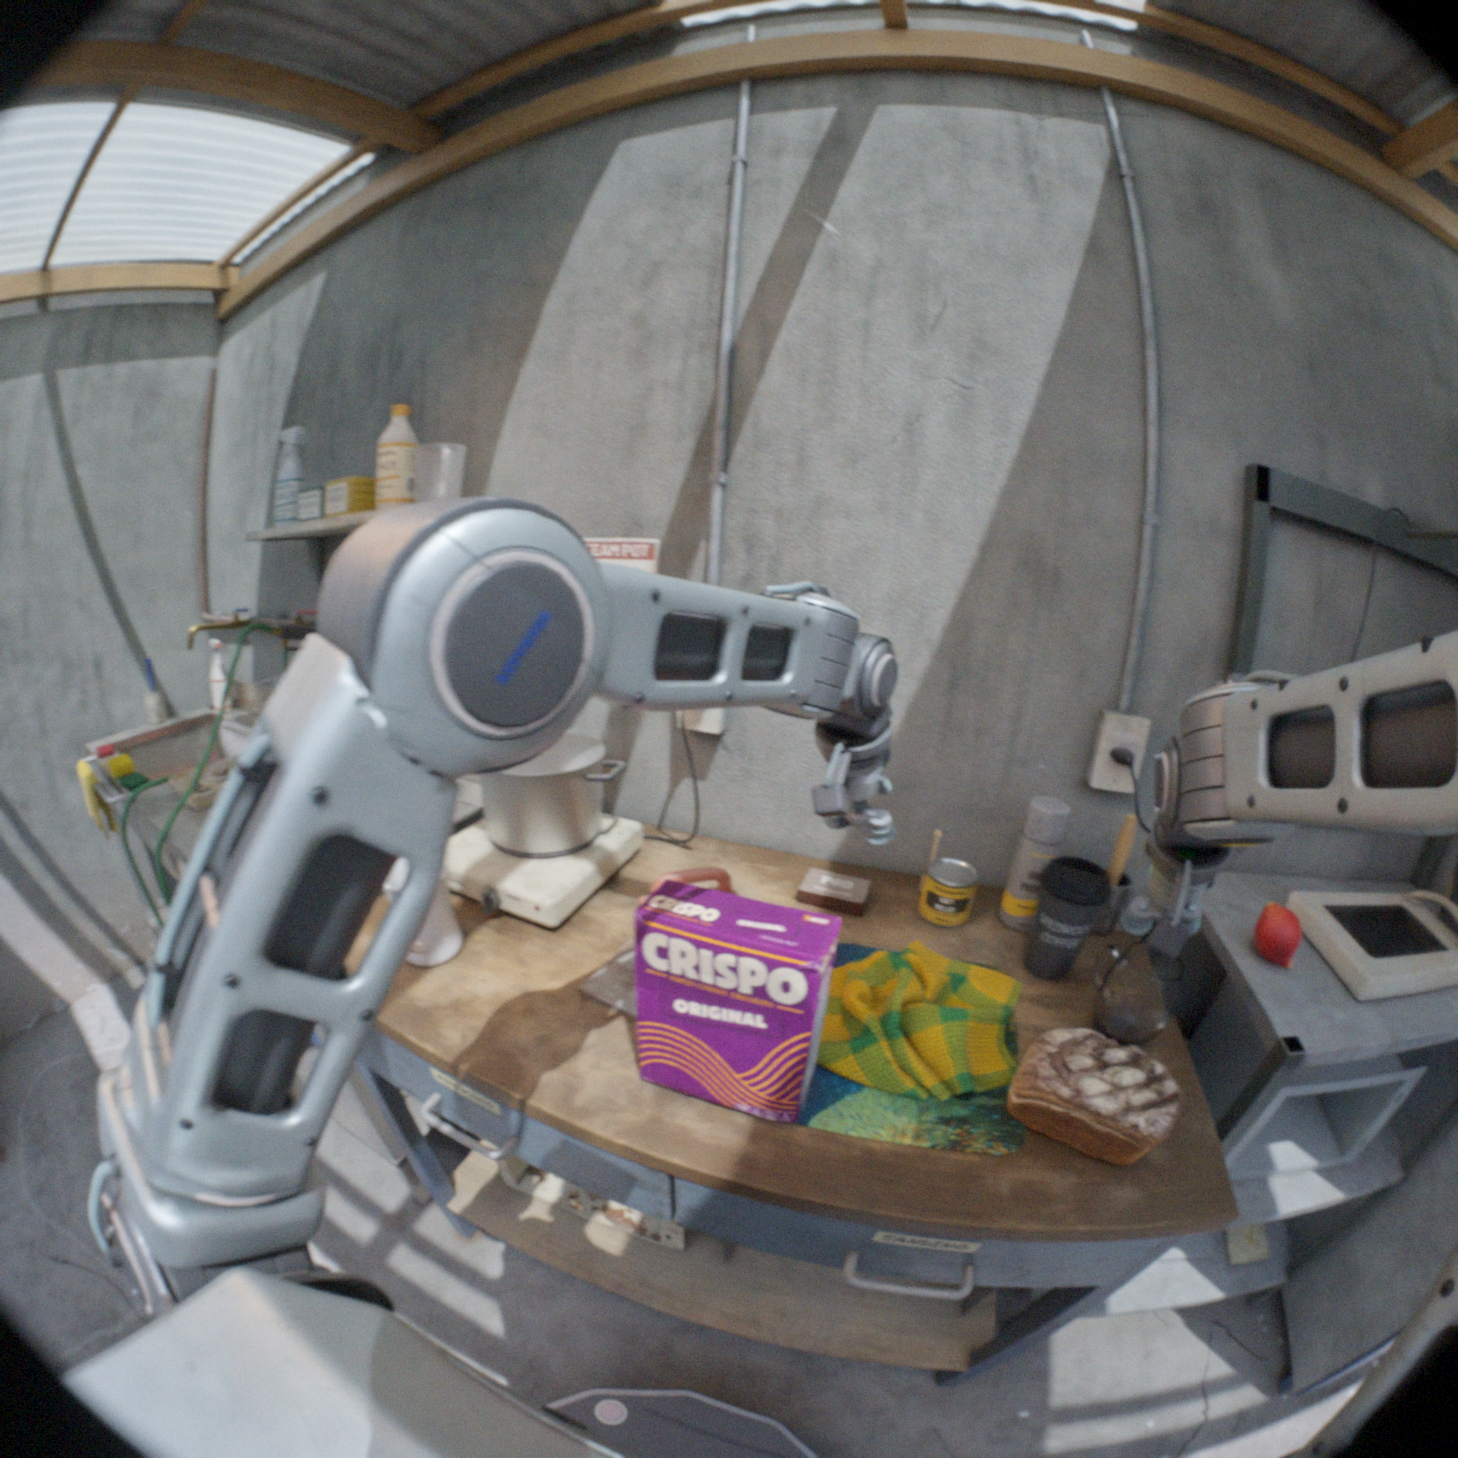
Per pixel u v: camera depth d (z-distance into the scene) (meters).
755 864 0.933
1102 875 0.618
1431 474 0.428
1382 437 0.464
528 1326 0.632
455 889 0.746
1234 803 0.208
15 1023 0.600
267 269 1.037
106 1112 0.092
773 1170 0.397
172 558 1.330
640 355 0.846
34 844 0.844
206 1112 0.105
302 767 0.136
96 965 1.024
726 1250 0.703
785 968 0.402
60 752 0.967
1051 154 0.539
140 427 1.057
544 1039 0.529
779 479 0.833
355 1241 0.701
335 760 0.141
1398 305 0.351
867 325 0.729
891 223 0.667
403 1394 0.064
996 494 0.740
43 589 0.846
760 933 0.424
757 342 0.785
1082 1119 0.367
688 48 0.627
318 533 1.043
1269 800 0.179
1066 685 0.772
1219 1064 0.623
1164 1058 0.471
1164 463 0.642
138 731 1.204
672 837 1.008
